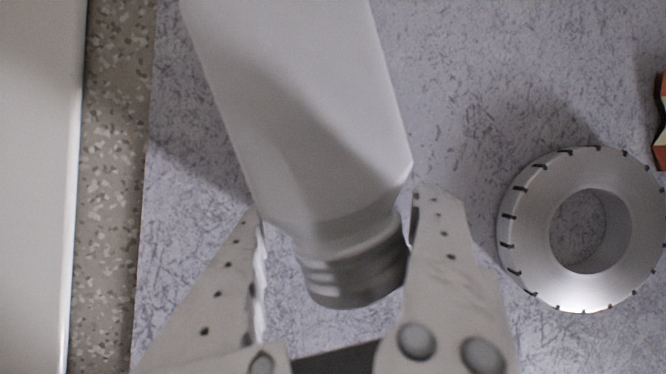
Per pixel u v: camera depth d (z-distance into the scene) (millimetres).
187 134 117
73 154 114
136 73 117
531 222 118
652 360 140
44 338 118
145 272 121
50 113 111
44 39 109
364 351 53
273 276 124
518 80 124
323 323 127
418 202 100
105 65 116
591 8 123
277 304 125
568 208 130
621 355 138
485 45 122
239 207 121
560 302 122
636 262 123
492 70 123
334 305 88
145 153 119
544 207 118
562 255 132
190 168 118
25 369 119
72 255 119
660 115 128
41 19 108
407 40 119
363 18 70
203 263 122
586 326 136
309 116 73
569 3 122
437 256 75
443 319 50
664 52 127
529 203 117
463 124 124
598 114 127
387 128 75
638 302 136
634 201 120
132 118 118
